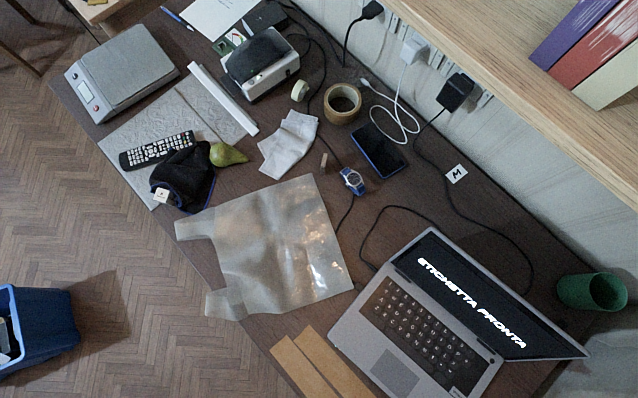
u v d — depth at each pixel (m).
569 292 0.747
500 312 0.622
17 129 1.735
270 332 0.768
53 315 1.371
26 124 1.742
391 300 0.767
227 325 1.467
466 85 0.678
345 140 0.898
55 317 1.377
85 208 1.616
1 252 1.561
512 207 0.845
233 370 1.418
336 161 0.882
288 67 0.894
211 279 0.801
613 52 0.301
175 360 1.430
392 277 0.781
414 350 0.738
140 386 1.404
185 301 1.496
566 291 0.756
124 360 1.432
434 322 0.754
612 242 0.715
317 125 0.897
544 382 0.810
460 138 0.869
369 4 0.752
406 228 0.832
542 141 0.677
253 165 0.880
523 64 0.366
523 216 0.838
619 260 0.734
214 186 0.865
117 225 1.593
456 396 0.712
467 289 0.644
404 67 0.791
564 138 0.347
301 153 0.879
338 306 0.783
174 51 0.979
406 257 0.716
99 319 1.478
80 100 0.937
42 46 1.874
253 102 0.916
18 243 1.572
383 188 0.861
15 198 1.633
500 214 0.840
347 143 0.896
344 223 0.836
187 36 0.994
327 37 0.982
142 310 1.487
